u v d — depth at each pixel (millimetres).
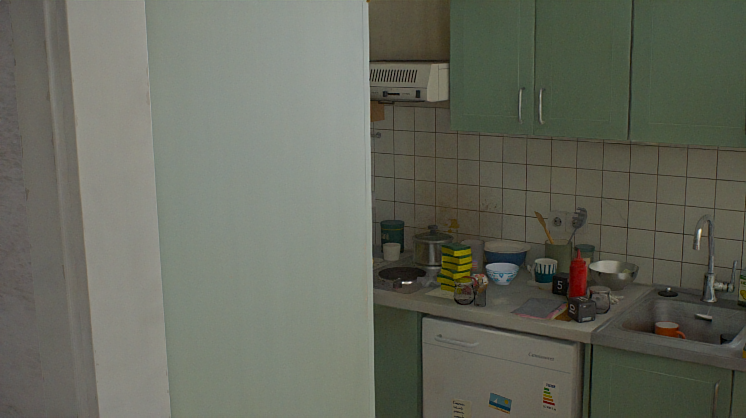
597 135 2886
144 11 1014
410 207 3738
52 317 1016
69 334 1003
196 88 1160
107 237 1004
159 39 1101
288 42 1299
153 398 1084
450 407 3071
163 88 1115
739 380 2505
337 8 1385
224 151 1214
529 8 2945
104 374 1019
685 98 2705
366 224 1512
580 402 2875
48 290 1012
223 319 1245
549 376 2831
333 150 1413
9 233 1066
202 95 1170
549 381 2834
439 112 3581
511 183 3452
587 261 3240
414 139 3671
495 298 3082
